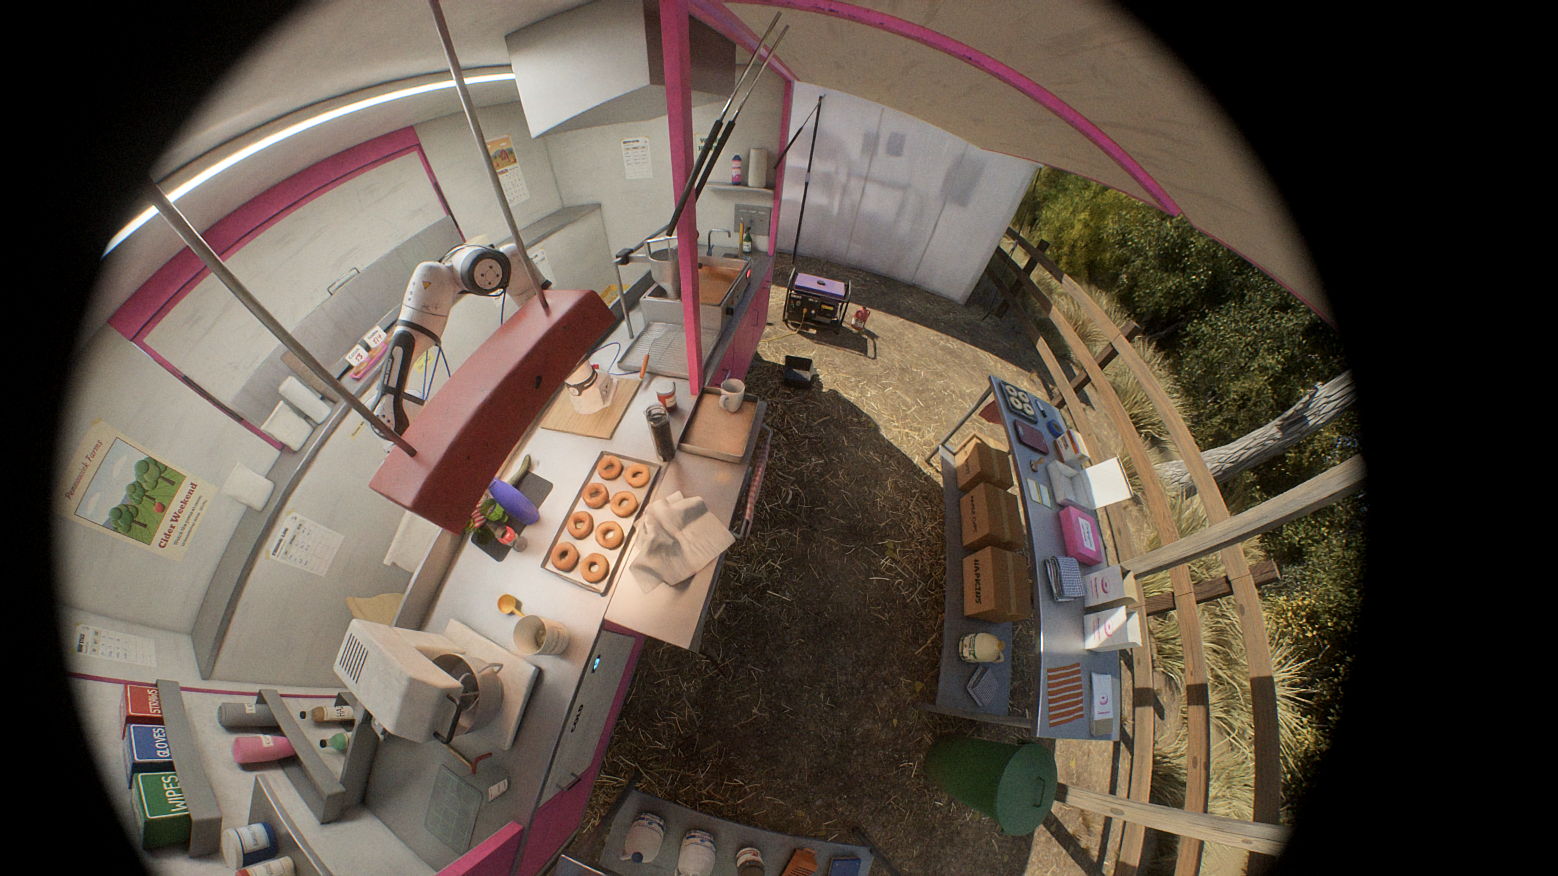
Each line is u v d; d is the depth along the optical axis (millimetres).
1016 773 752
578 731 814
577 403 1057
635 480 946
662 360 1230
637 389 1160
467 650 715
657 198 1607
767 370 2528
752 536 1880
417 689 414
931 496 1990
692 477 980
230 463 511
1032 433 1152
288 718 481
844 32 212
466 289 502
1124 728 1116
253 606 538
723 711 1469
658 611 805
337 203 532
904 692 1465
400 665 418
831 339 2762
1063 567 807
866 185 2573
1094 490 913
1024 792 701
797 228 3399
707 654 1595
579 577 841
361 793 506
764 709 1469
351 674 397
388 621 991
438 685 442
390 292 956
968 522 1585
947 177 2082
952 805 1156
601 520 916
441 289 451
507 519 923
